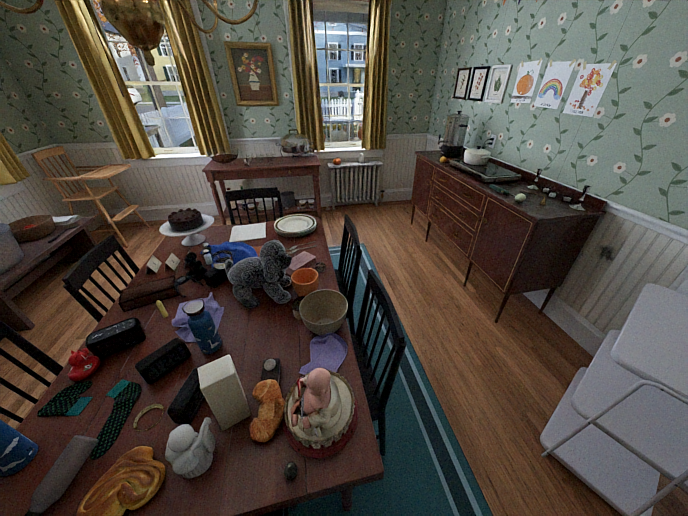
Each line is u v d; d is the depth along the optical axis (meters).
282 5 2.650
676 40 1.261
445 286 2.395
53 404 0.776
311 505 1.147
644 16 1.363
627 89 1.464
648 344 0.978
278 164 2.941
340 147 3.619
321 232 1.695
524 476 1.244
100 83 2.550
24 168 2.347
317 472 0.657
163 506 0.601
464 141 2.909
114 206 3.265
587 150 1.698
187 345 0.966
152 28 0.659
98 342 0.882
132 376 0.863
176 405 0.717
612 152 1.566
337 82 3.254
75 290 1.105
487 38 2.418
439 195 2.579
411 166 3.871
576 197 1.749
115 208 3.279
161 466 0.651
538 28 1.930
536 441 1.366
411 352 1.800
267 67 2.879
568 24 1.726
